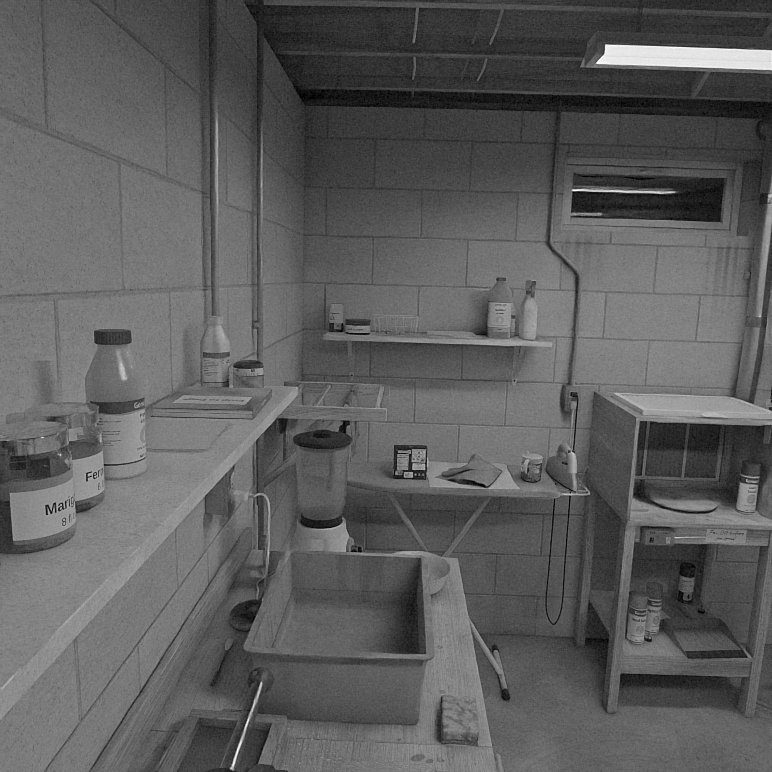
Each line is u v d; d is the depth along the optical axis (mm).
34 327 775
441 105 2730
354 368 2871
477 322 2823
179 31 1218
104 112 932
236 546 1744
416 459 2521
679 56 1605
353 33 2139
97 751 972
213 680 1262
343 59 2534
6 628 430
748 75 2499
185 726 1088
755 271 2649
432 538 2989
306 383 2432
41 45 764
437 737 1135
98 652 969
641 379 2843
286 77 2277
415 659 1115
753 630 2463
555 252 2765
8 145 709
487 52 2136
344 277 2808
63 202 830
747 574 2975
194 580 1427
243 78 1697
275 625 1334
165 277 1197
